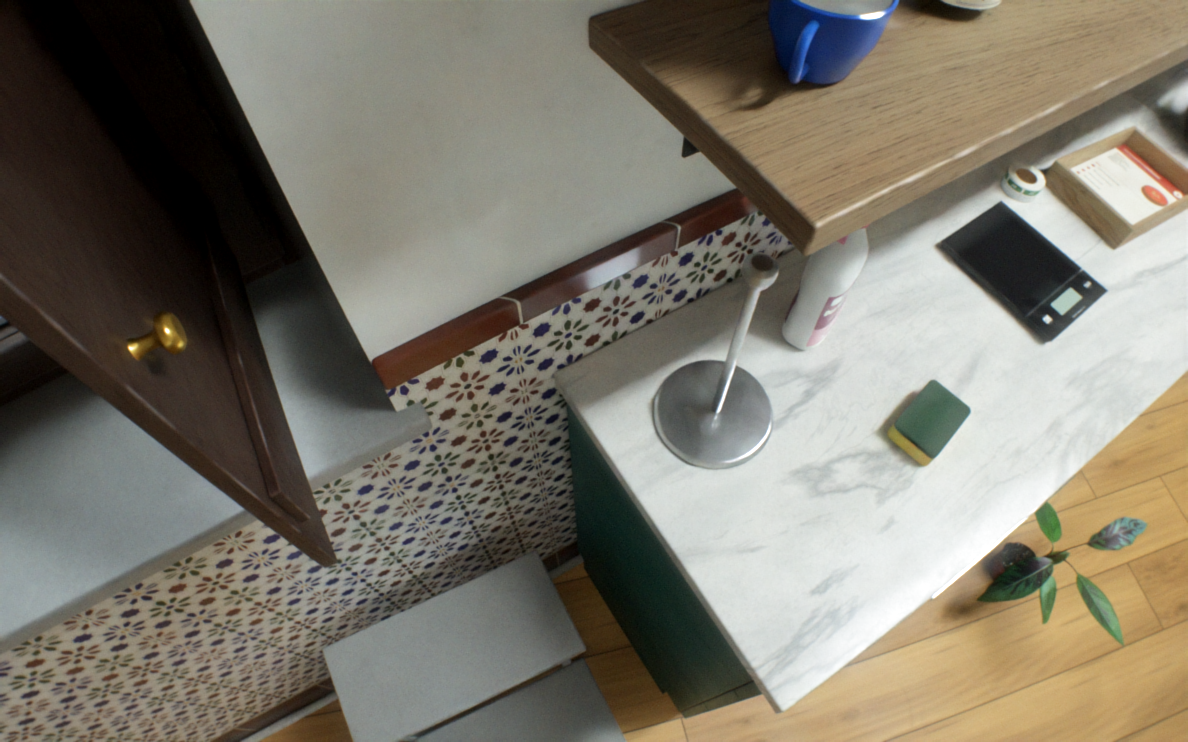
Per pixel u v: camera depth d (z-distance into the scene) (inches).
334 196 19.03
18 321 9.33
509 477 41.04
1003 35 18.74
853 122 16.36
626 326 34.29
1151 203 39.21
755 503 30.15
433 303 25.30
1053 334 33.91
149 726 41.49
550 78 19.94
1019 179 39.30
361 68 16.35
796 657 26.68
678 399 32.29
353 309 23.13
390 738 38.82
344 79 16.33
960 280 36.59
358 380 29.87
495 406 33.37
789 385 33.20
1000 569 60.25
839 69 16.31
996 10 19.49
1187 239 38.53
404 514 37.21
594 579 60.90
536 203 24.10
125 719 38.49
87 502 26.82
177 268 18.45
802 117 16.42
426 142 19.37
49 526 26.24
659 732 56.21
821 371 33.59
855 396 32.85
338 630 46.08
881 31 15.47
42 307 9.51
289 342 30.94
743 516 29.85
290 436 24.18
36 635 24.83
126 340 12.43
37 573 25.19
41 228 10.53
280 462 19.16
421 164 19.91
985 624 60.07
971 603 61.15
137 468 27.66
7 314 9.14
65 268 10.90
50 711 32.38
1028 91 17.30
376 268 22.25
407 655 41.41
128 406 11.93
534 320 29.40
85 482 27.30
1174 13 19.97
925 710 56.38
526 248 25.78
